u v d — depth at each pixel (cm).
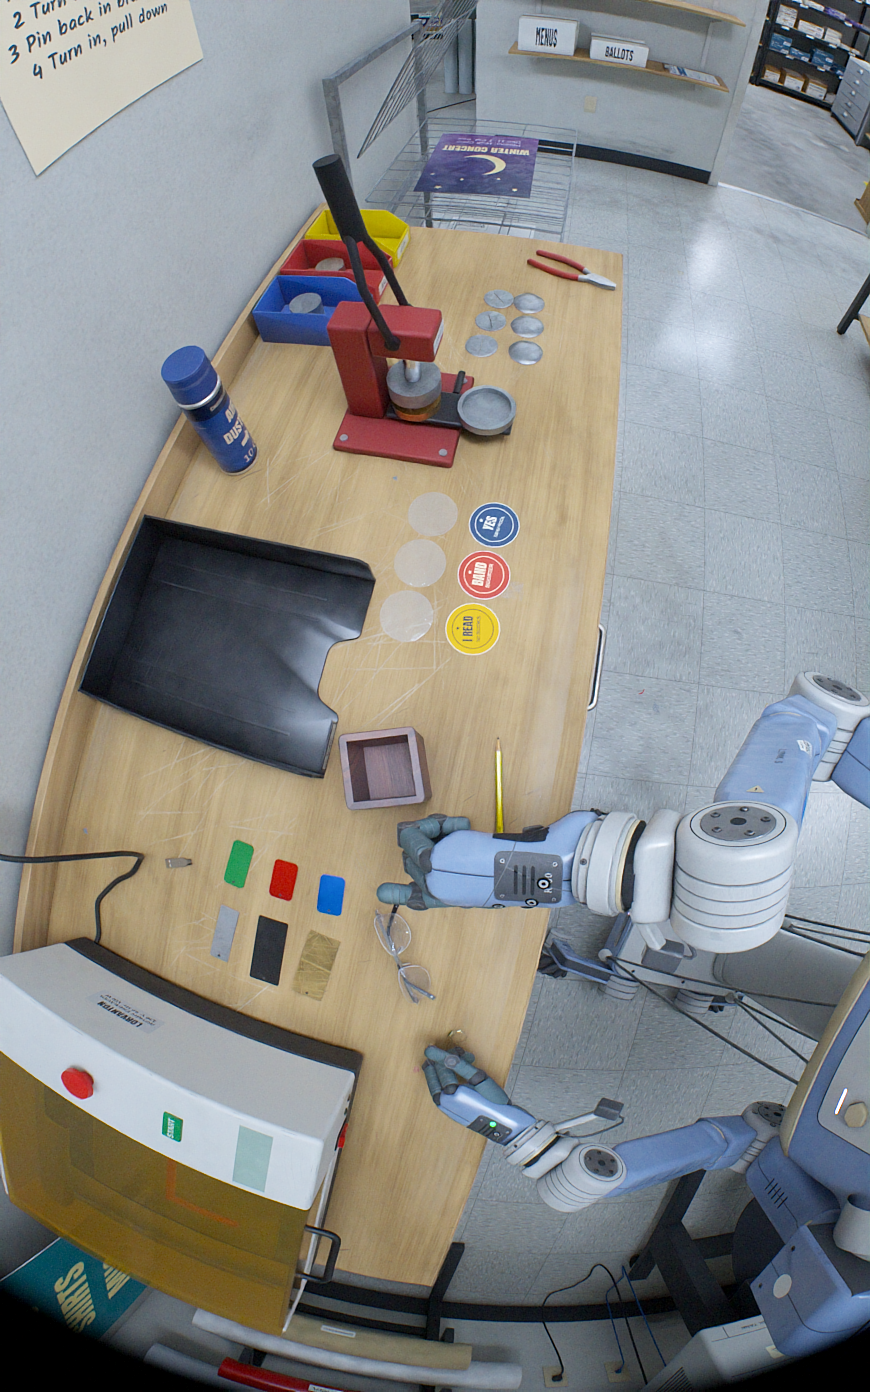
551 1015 107.7
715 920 21.2
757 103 386.5
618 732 143.6
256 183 77.8
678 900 23.5
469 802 57.9
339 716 62.3
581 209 254.9
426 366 73.8
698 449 184.9
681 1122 86.0
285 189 87.7
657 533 170.4
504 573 70.2
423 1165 35.0
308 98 82.2
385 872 54.2
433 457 76.2
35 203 37.4
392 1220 29.4
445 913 52.1
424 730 61.7
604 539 72.3
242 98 63.9
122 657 64.4
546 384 84.1
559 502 74.8
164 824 55.4
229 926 50.0
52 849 50.4
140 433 68.1
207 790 57.7
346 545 72.1
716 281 229.7
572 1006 108.8
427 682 64.2
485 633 66.8
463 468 77.2
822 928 112.2
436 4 234.8
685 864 23.2
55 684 56.2
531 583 69.7
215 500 75.4
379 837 56.1
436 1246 26.6
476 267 97.7
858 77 325.0
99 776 57.4
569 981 112.4
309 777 54.1
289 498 75.4
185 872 52.8
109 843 53.5
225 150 66.0
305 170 92.2
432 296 93.8
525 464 77.5
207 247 71.3
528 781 58.9
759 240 250.9
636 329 211.6
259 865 54.0
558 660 65.3
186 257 67.1
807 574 163.3
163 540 72.2
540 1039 104.2
